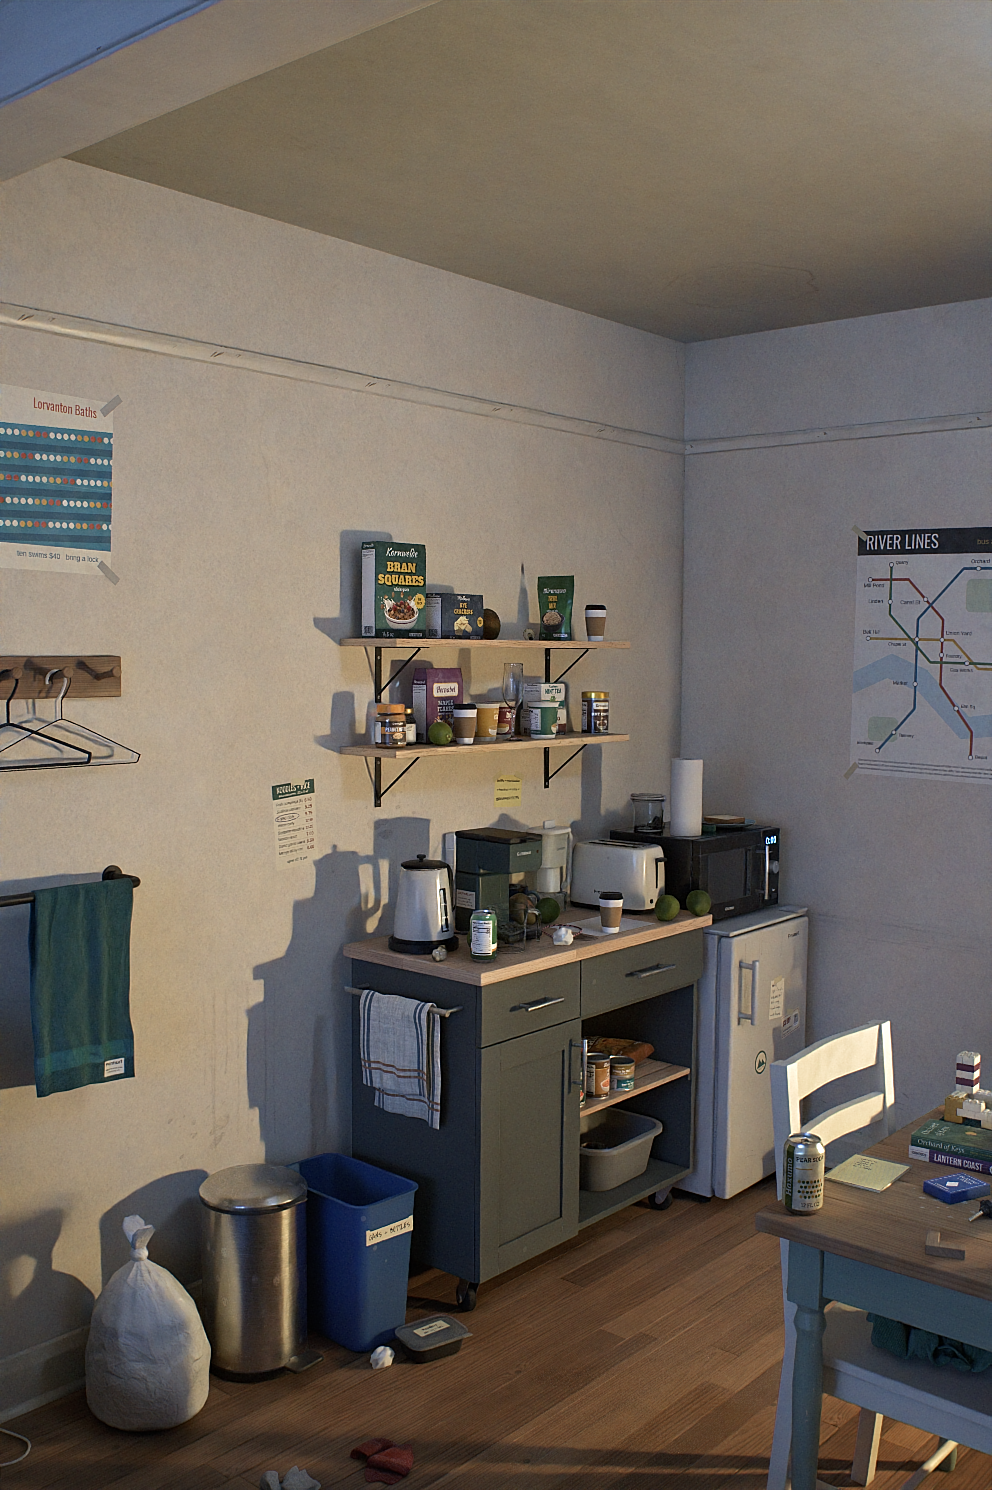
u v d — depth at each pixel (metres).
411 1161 3.535
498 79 2.533
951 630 4.187
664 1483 2.771
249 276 3.344
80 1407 3.027
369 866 3.756
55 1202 3.075
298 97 2.622
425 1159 3.502
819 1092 4.559
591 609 4.169
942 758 4.226
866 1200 2.359
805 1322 2.294
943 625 4.203
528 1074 3.515
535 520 4.203
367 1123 3.635
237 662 3.384
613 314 4.349
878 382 4.303
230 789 3.388
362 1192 3.506
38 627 2.973
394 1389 3.128
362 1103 3.644
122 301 3.083
